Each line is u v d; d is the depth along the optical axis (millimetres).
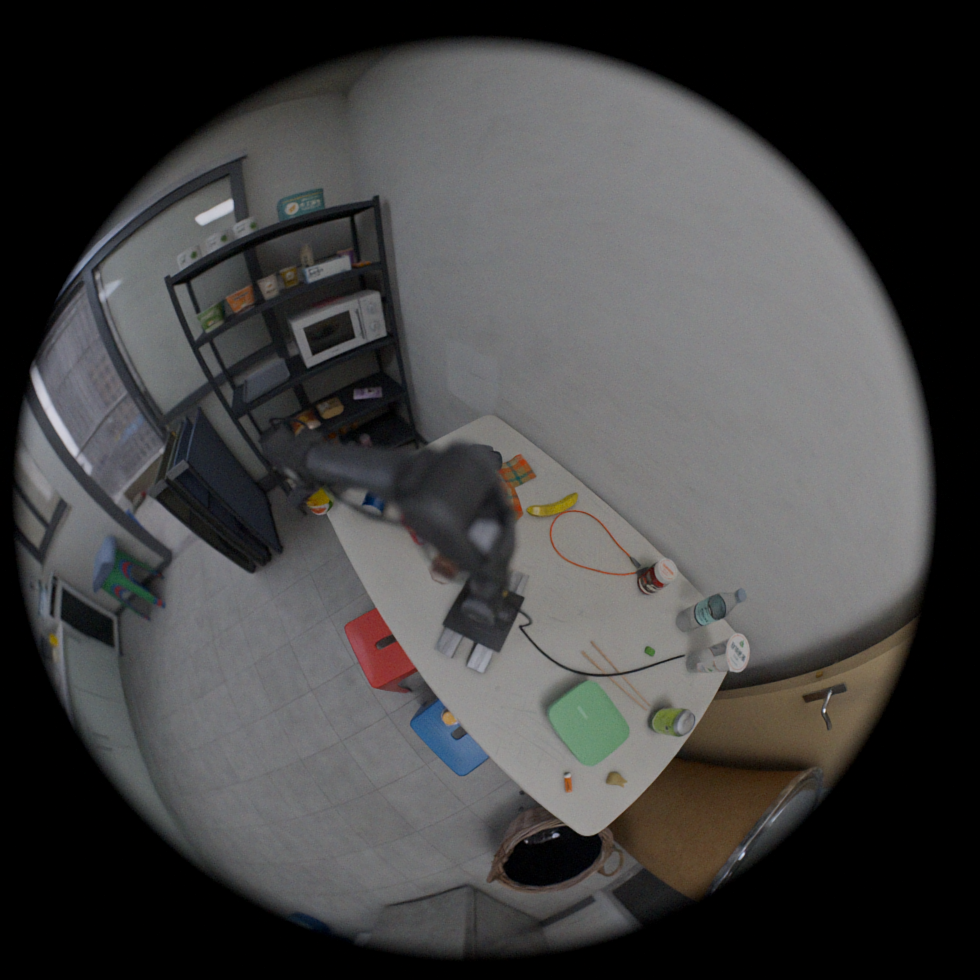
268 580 1356
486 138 290
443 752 599
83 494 470
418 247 791
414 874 409
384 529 740
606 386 606
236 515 1051
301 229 760
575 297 518
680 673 479
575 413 741
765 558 403
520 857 446
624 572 655
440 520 205
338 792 703
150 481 1823
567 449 849
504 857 364
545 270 525
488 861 493
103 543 652
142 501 1712
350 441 1667
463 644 567
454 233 632
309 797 645
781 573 365
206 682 902
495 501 283
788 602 352
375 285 1230
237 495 1159
